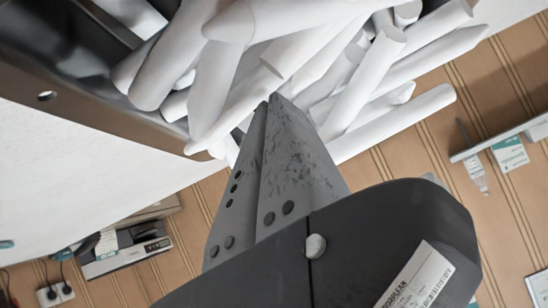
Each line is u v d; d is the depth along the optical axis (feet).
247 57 0.652
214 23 0.362
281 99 0.567
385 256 0.272
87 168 1.414
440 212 0.291
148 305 7.385
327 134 0.819
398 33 0.663
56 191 1.516
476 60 5.574
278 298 0.307
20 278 5.358
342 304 0.270
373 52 0.676
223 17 0.366
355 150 0.797
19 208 1.506
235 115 0.631
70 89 0.426
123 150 1.402
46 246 2.742
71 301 5.965
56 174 1.320
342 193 0.434
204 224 7.006
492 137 5.280
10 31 0.328
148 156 1.621
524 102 5.358
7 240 1.978
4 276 5.140
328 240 0.305
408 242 0.271
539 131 4.879
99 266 6.071
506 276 5.430
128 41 0.659
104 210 2.348
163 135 0.738
